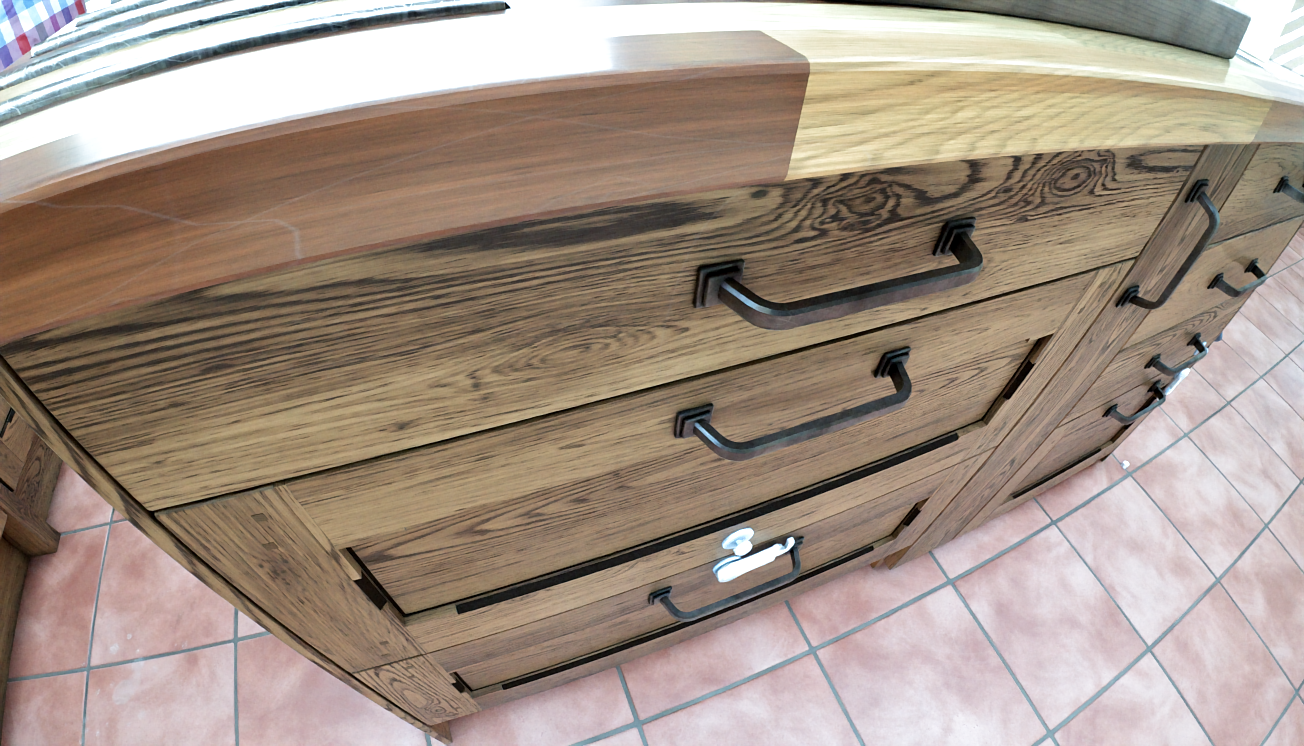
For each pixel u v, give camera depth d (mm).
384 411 253
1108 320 523
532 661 615
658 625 679
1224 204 457
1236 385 1353
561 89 147
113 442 205
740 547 513
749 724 800
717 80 160
